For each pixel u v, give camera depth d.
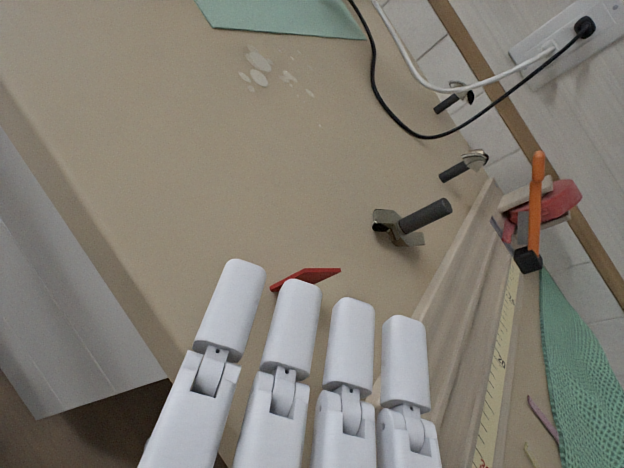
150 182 0.154
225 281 0.102
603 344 0.566
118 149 0.150
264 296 0.169
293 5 0.330
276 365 0.095
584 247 0.528
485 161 0.396
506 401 0.264
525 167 0.533
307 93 0.281
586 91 0.464
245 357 0.149
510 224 0.477
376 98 0.377
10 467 0.606
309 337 0.101
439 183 0.398
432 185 0.381
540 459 0.286
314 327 0.104
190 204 0.163
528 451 0.272
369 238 0.253
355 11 0.449
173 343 0.135
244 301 0.100
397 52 0.510
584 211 0.514
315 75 0.303
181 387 0.080
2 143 0.195
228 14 0.249
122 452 0.717
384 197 0.295
